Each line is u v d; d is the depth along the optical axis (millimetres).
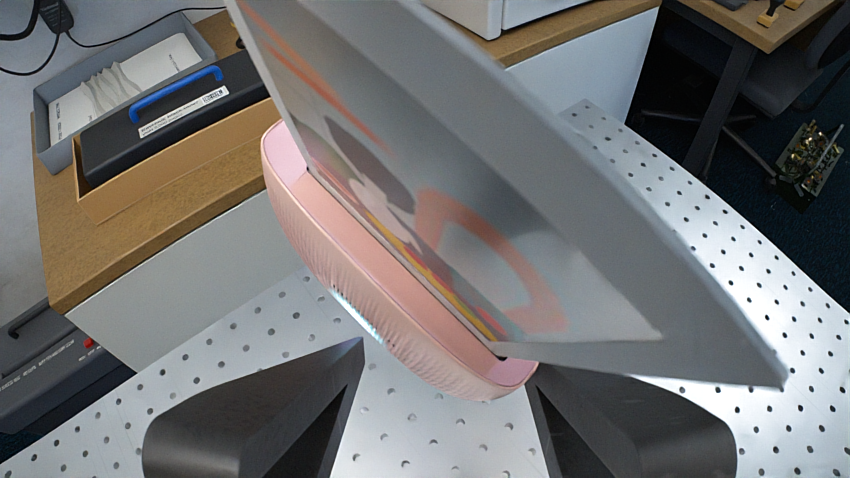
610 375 100
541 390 119
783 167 1381
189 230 522
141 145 491
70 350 724
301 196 98
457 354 94
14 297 879
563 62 773
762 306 371
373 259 96
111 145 490
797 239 1318
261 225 598
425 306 95
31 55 625
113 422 331
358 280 100
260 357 366
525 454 317
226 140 547
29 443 1008
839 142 1612
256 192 553
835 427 300
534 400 126
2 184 720
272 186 106
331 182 86
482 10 642
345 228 97
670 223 430
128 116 521
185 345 373
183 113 511
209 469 66
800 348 343
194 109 514
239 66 562
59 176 566
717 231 422
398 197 53
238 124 542
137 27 726
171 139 512
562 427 113
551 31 708
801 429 302
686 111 1694
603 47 820
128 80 674
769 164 1525
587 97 912
